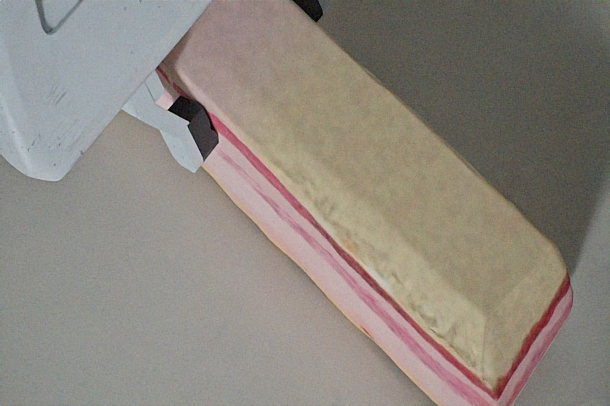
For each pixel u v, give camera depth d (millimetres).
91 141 492
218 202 569
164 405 528
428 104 594
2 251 555
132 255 556
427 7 618
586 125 592
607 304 553
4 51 461
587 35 614
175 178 573
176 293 549
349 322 546
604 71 605
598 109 596
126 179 572
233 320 545
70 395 528
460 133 588
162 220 564
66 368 533
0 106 467
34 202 566
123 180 572
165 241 560
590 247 565
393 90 597
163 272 553
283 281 553
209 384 532
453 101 595
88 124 488
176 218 565
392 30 611
